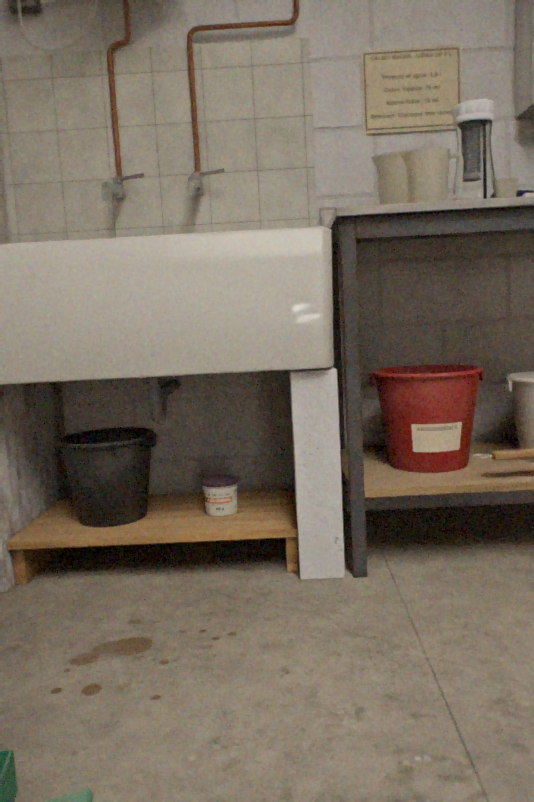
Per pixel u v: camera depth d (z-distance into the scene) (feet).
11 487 5.356
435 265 6.483
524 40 5.958
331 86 6.265
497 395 6.651
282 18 6.191
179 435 6.752
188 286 4.727
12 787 2.847
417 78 6.225
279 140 6.292
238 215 6.393
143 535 5.190
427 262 6.480
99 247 4.692
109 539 5.194
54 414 6.429
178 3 6.186
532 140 6.307
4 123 6.306
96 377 4.839
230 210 6.387
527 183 6.361
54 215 6.418
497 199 4.638
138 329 4.780
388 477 5.332
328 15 6.183
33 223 6.431
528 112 6.099
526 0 5.866
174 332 4.780
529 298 6.511
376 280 6.515
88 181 6.369
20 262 4.716
